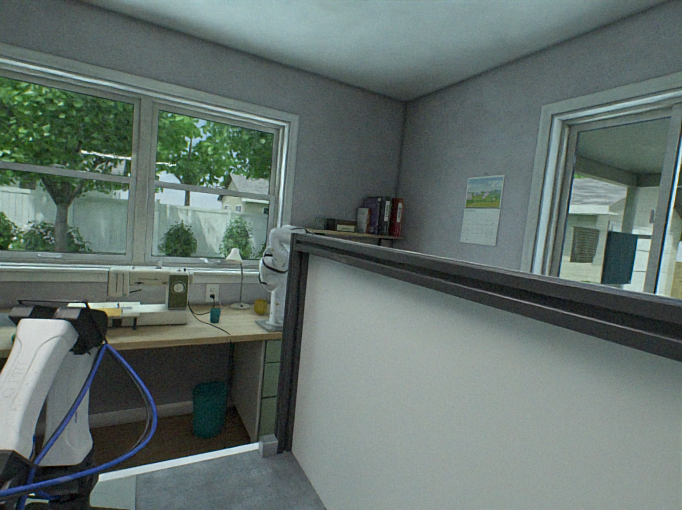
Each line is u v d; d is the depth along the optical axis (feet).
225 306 8.136
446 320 1.658
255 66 8.057
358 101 9.350
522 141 6.914
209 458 2.998
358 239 9.816
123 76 6.903
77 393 2.035
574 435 1.155
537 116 6.673
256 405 6.766
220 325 6.731
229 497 2.594
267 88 8.234
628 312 0.932
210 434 7.369
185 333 6.114
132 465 6.387
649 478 0.983
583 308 1.054
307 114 8.747
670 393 0.953
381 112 9.709
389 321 2.033
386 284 2.074
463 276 1.415
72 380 2.011
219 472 2.833
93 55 6.690
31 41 6.267
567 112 6.205
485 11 5.689
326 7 5.988
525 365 1.311
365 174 9.691
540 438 1.250
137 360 7.605
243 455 3.061
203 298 8.091
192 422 7.852
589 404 1.121
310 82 8.692
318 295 2.855
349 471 2.327
